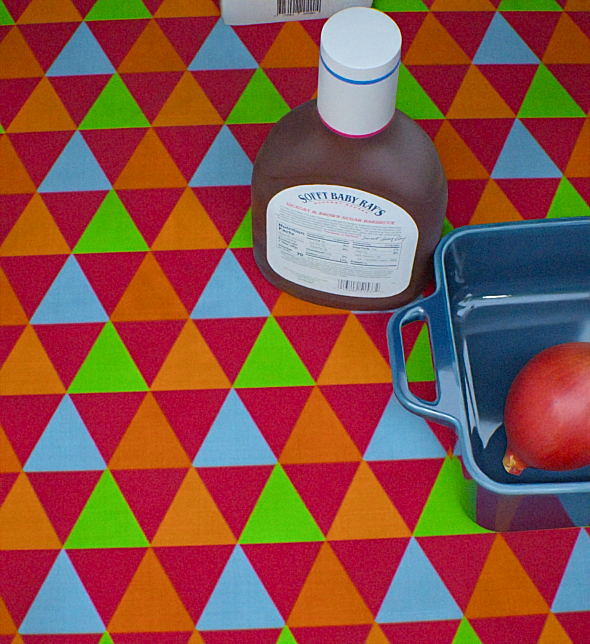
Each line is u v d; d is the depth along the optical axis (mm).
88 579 780
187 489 809
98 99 952
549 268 852
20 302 870
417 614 773
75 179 918
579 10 1003
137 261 887
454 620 771
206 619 770
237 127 941
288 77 964
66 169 922
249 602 775
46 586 777
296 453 822
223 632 766
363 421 833
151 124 942
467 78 967
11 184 916
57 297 873
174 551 790
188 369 849
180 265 886
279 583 781
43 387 841
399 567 787
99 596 775
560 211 911
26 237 895
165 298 873
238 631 767
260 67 968
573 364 757
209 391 841
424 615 773
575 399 748
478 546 794
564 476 805
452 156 932
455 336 847
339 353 856
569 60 978
